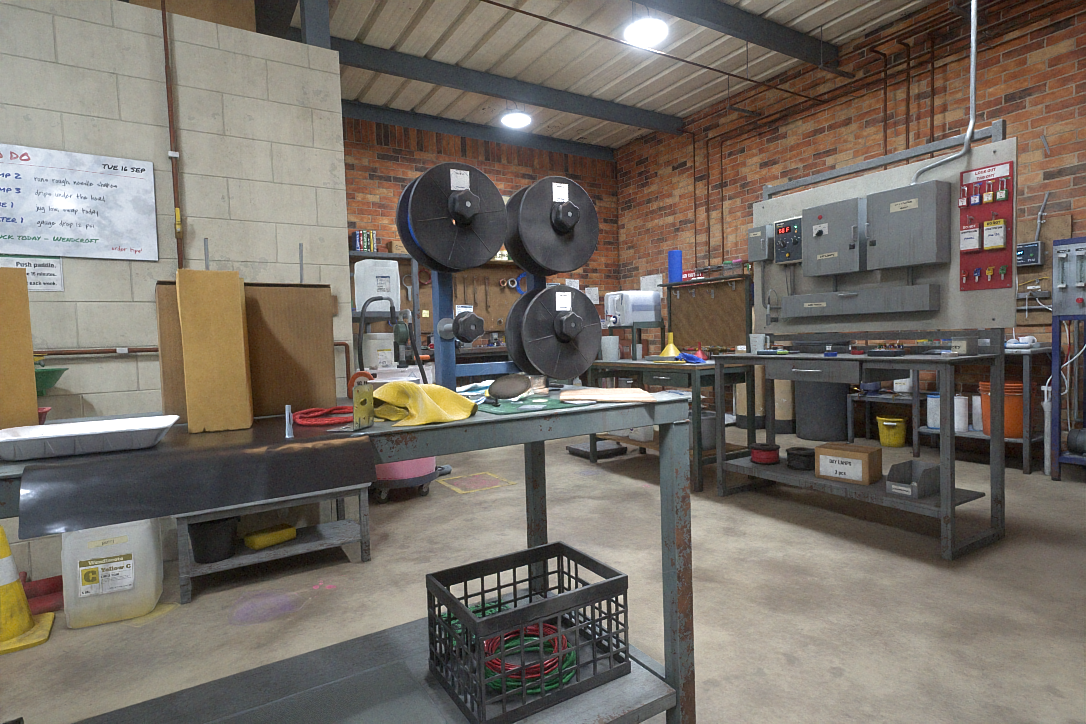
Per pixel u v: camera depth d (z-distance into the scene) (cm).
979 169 275.5
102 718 133.5
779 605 216.6
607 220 809.3
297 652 194.5
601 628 151.9
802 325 356.4
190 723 130.3
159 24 276.0
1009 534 283.3
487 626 122.3
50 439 81.8
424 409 106.0
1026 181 429.6
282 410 125.9
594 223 153.1
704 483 391.2
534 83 596.9
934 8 475.0
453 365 145.0
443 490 393.7
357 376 155.1
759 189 620.6
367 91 605.9
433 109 656.8
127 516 76.4
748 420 397.5
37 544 256.8
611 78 591.0
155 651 198.9
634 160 784.3
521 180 736.9
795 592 226.8
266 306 123.7
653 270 763.3
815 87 562.6
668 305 458.0
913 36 488.7
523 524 317.4
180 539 233.0
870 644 188.9
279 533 265.7
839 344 517.3
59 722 163.6
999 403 275.3
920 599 218.8
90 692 177.0
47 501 73.3
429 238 129.5
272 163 301.7
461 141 693.4
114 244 267.5
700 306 431.2
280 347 125.4
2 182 247.8
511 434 111.2
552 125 717.1
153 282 276.3
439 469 395.9
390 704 133.0
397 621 213.1
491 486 400.2
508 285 723.2
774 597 223.1
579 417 119.4
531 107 658.9
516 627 126.1
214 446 86.0
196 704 137.1
